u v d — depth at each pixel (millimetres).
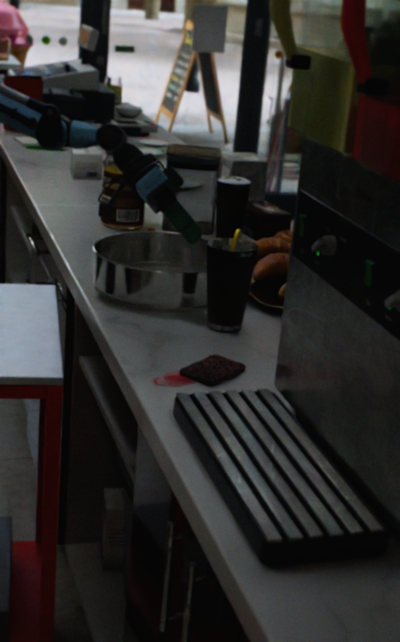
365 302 1140
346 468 1206
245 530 1107
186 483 1217
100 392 2135
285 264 1985
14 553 2263
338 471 1216
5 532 2158
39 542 2308
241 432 1281
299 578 1049
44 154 3000
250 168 2438
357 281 1158
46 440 1712
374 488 1137
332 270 1223
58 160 2935
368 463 1150
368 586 1047
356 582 1051
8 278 3656
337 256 1208
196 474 1240
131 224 2270
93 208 2439
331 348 1239
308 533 1069
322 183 1252
